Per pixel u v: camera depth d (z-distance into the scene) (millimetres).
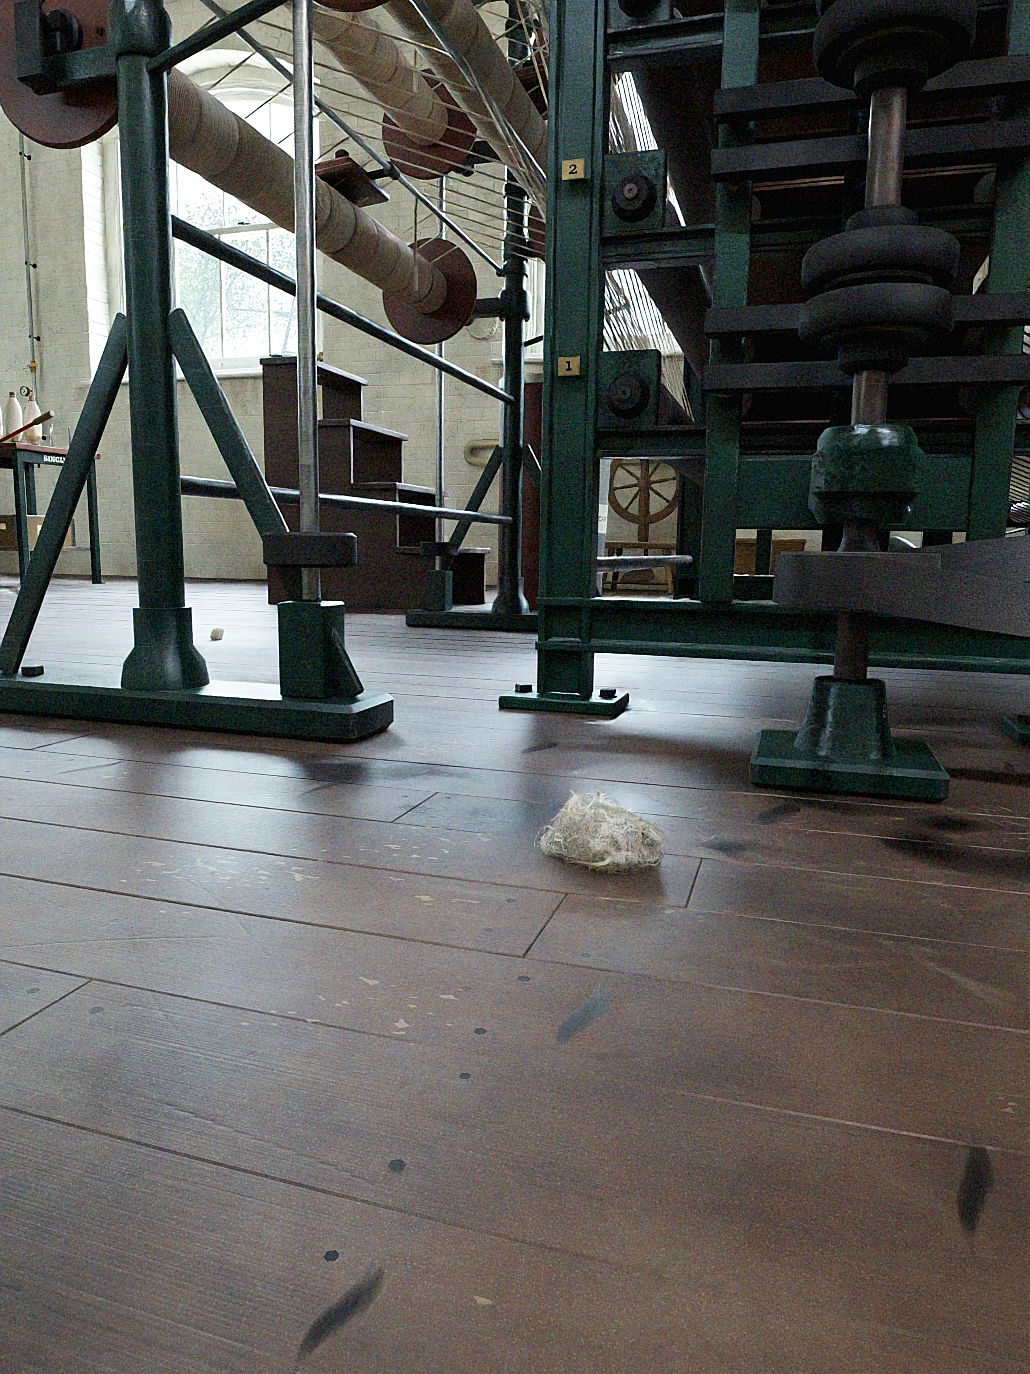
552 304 1206
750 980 477
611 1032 425
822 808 805
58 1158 328
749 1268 284
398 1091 375
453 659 1829
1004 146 971
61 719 1148
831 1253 290
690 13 1506
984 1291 275
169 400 1091
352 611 3120
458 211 5160
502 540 2491
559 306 1218
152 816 747
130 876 611
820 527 1139
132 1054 398
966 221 1060
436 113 2119
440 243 2242
